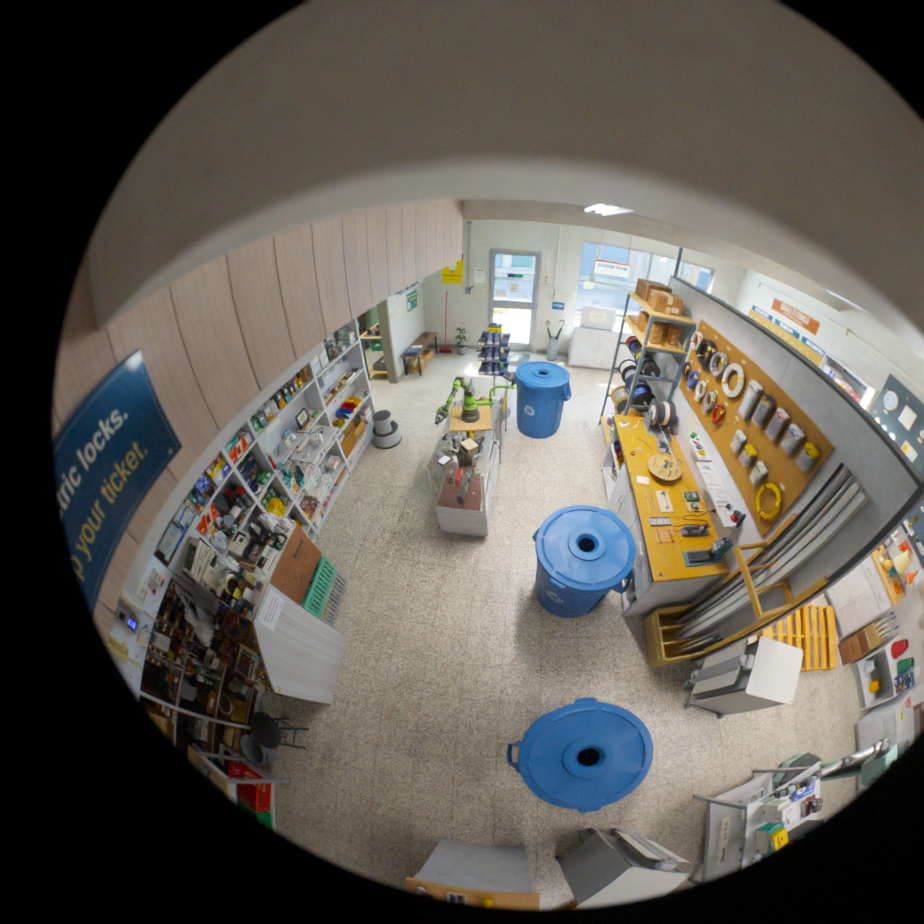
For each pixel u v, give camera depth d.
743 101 0.058
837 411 1.032
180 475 0.338
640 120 0.077
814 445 1.171
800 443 1.281
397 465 3.453
